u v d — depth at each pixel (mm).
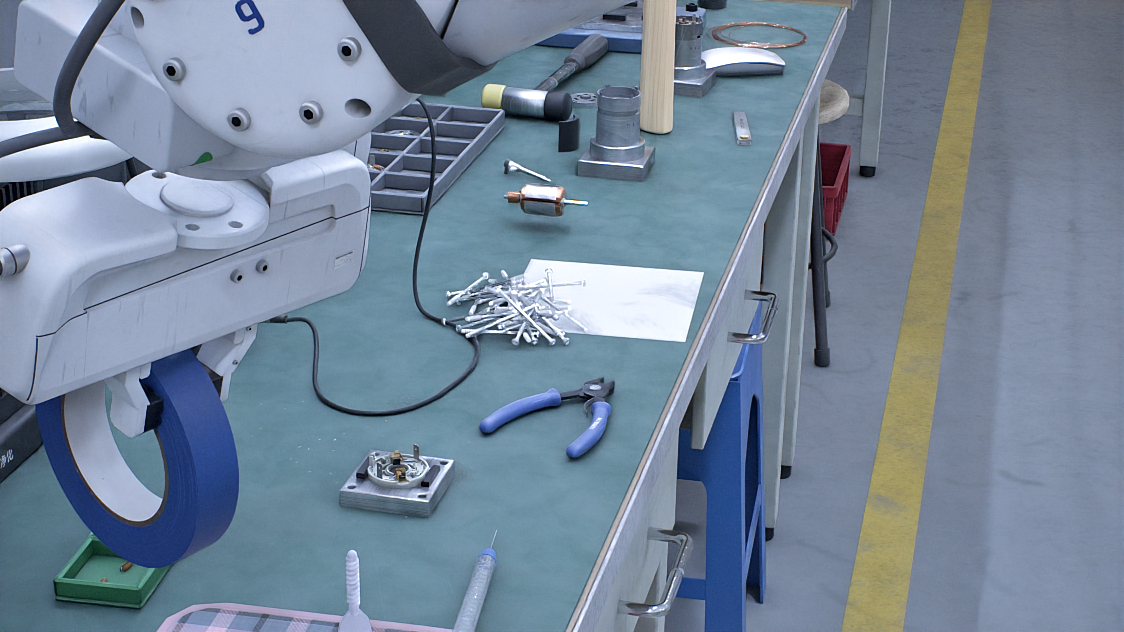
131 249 764
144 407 847
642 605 1357
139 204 791
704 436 1723
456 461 1297
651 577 1502
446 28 590
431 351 1464
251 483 1263
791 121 2036
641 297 1571
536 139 1959
